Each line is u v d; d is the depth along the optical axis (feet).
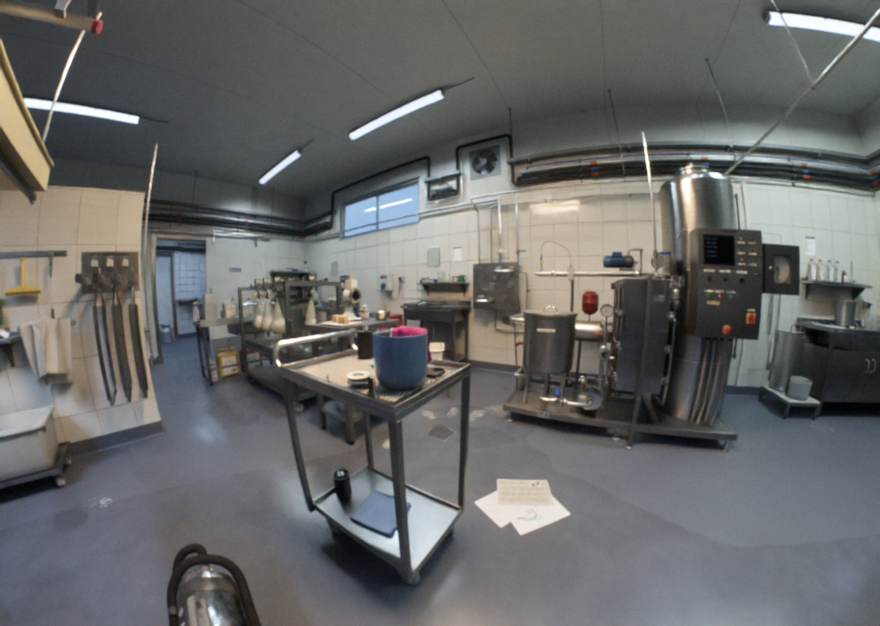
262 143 9.909
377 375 2.322
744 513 2.179
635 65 5.109
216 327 13.396
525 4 3.983
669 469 3.842
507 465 4.864
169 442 4.500
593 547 2.650
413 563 2.335
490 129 10.240
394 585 2.366
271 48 4.883
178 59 3.984
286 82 6.464
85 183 6.220
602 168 7.985
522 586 2.275
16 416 1.635
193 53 4.030
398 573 2.490
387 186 13.752
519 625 1.778
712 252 3.834
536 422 6.604
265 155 11.042
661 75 5.113
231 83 5.770
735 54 3.056
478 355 11.794
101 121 4.542
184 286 18.664
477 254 11.353
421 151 12.338
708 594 1.371
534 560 2.636
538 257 9.958
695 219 4.355
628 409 6.737
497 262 10.903
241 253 14.459
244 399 7.647
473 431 6.325
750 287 3.428
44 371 2.135
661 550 2.251
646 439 5.052
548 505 3.636
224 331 13.845
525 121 9.389
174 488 3.200
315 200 17.528
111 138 5.631
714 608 1.178
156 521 2.382
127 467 3.221
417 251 13.049
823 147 3.009
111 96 3.859
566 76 6.400
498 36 5.179
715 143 5.449
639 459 4.390
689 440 4.580
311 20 4.274
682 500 2.987
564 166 8.721
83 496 2.050
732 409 5.384
